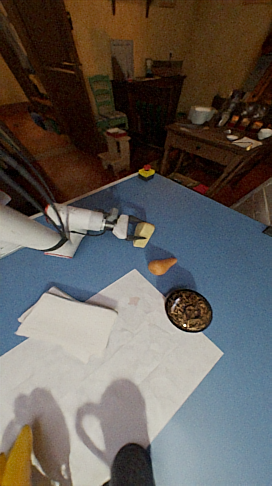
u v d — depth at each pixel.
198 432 0.234
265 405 0.253
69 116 1.692
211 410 0.249
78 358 0.280
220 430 0.236
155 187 0.623
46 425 0.237
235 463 0.218
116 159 1.630
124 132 1.419
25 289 0.365
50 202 0.184
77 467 0.214
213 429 0.236
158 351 0.295
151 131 1.626
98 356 0.274
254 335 0.313
